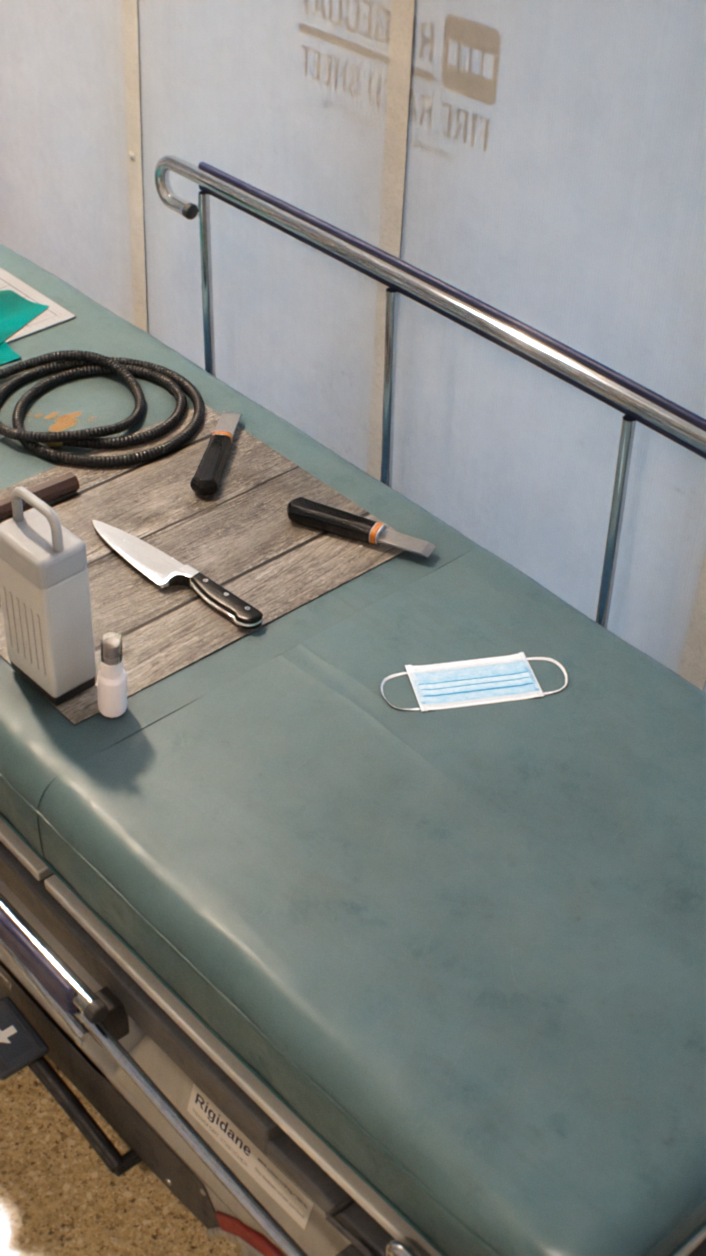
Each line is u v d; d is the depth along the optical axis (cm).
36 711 162.3
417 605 177.6
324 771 156.7
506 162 183.4
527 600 178.8
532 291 189.6
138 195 246.3
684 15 154.6
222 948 139.7
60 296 232.9
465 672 168.8
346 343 222.1
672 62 158.6
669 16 156.1
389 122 195.4
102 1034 151.2
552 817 152.7
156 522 188.2
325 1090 131.2
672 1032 132.7
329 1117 132.6
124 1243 192.7
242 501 192.1
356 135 201.6
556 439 197.6
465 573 182.4
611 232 175.7
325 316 223.2
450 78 184.2
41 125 260.8
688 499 184.1
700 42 154.7
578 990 136.2
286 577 180.6
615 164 170.8
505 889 145.2
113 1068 181.5
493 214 188.9
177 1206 197.3
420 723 162.5
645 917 142.9
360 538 185.4
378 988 136.0
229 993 138.5
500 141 182.6
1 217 284.9
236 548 184.7
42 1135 204.9
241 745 159.2
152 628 172.9
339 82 199.6
